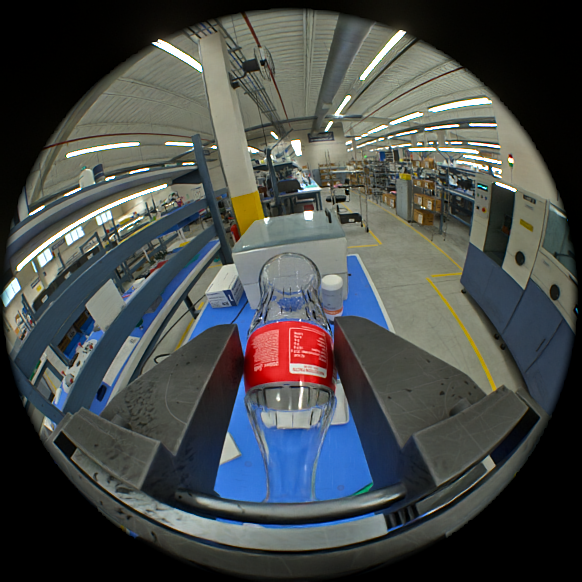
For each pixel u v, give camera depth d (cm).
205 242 129.9
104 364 44.2
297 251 59.1
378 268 240.5
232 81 86.2
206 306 84.8
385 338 7.0
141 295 69.9
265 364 8.3
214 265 343.6
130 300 64.1
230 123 108.4
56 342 86.7
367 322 8.5
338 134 827.3
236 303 80.1
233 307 80.4
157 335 81.2
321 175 969.6
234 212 159.9
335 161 936.5
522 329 69.0
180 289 99.6
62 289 103.0
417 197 301.5
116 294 56.5
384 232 338.7
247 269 63.9
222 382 6.5
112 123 176.9
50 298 84.4
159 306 88.7
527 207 46.8
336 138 845.0
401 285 204.1
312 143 879.3
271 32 86.2
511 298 85.3
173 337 200.5
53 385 125.3
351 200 622.7
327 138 850.3
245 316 74.4
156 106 237.2
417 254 254.5
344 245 56.8
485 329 121.9
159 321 80.2
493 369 89.3
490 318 116.2
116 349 51.8
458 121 196.6
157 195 1065.6
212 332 8.6
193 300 258.2
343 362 7.8
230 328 8.9
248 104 462.7
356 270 86.7
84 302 136.7
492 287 111.9
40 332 18.8
